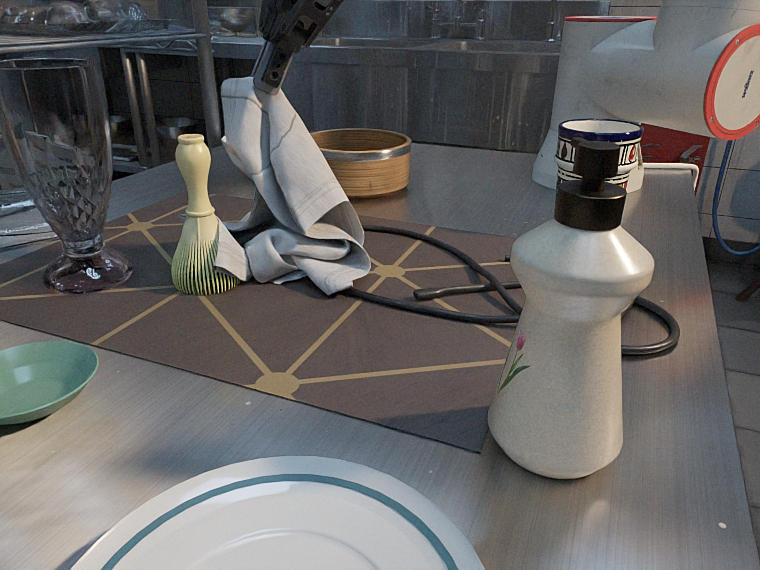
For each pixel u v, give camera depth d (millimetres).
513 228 684
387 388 401
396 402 387
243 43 2364
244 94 505
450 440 354
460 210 741
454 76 2113
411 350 444
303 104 2388
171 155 3080
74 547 287
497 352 442
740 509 311
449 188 827
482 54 2027
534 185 841
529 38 2574
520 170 914
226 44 2395
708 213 2588
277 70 496
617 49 717
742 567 279
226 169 912
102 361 431
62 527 298
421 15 2712
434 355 438
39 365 408
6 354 404
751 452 1530
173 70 3381
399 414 376
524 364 314
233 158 831
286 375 414
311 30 478
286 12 481
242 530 287
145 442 353
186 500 294
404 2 2719
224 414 377
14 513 306
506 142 2130
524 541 290
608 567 278
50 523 300
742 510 310
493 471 333
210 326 475
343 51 2215
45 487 322
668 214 730
